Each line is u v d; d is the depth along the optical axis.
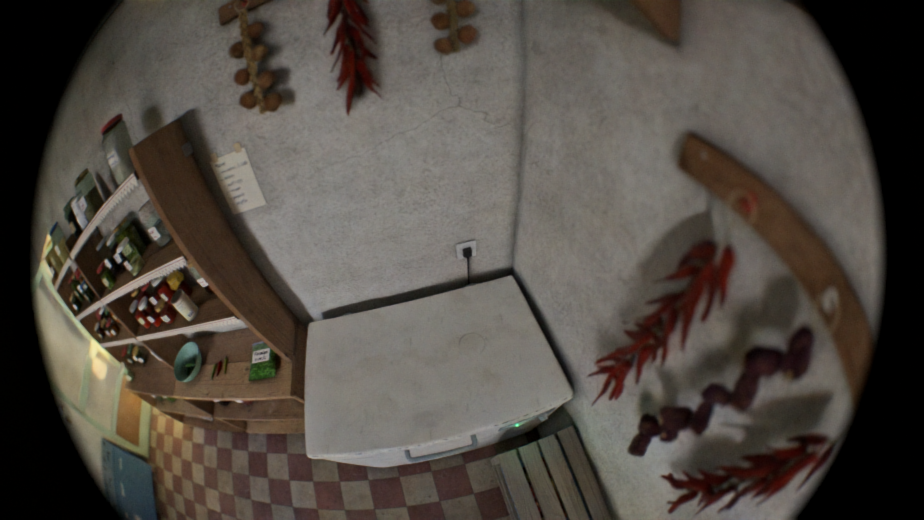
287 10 0.362
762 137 0.140
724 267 0.215
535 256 0.951
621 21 0.273
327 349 0.926
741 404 0.163
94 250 0.317
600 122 0.447
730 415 0.211
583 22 0.355
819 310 0.074
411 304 1.072
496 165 0.861
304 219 0.793
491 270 1.223
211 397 0.736
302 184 0.712
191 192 0.492
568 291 0.761
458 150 0.791
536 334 0.930
